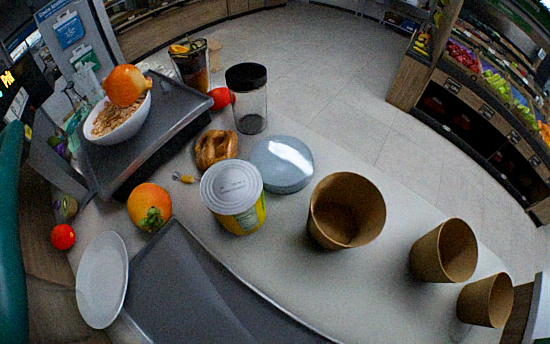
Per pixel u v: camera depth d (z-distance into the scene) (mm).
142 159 286
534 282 135
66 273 194
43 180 239
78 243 249
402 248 277
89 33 1316
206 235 288
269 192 332
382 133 1512
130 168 271
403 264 263
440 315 203
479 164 1379
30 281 94
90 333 140
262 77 295
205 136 364
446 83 1166
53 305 112
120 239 240
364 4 3555
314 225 226
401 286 243
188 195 324
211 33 2748
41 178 237
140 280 234
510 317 151
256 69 309
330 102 1692
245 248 281
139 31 1965
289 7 3901
